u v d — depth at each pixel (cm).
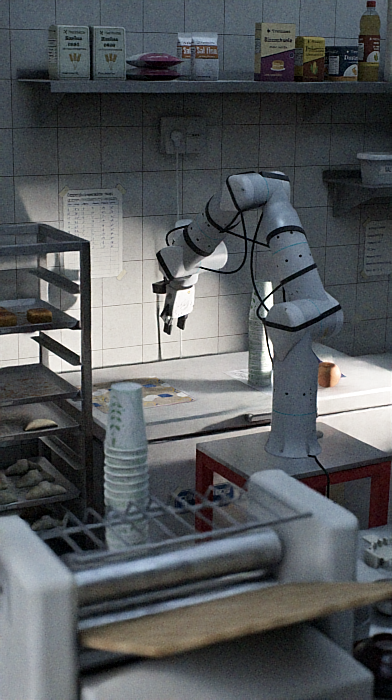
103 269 372.3
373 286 426.5
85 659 169.9
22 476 330.3
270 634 163.2
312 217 406.1
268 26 354.7
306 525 165.4
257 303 346.5
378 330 432.6
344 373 369.0
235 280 397.3
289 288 303.7
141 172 370.5
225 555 166.5
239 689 148.6
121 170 367.0
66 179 358.9
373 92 369.9
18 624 147.0
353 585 151.1
